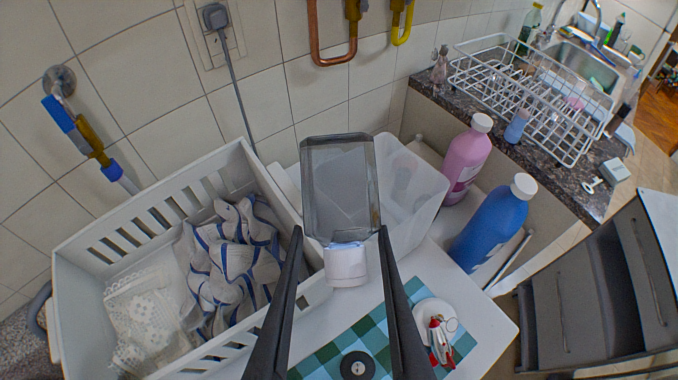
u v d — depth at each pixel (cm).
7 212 24.1
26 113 21.0
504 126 59.1
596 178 49.7
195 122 42.2
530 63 67.4
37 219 29.2
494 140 58.3
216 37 34.4
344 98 62.0
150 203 37.3
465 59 79.5
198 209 55.3
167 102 36.4
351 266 14.1
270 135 55.5
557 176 50.0
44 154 25.8
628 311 55.6
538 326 88.8
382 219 49.6
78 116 25.0
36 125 23.0
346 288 41.9
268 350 9.0
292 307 11.8
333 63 48.2
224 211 45.6
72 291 28.3
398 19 48.4
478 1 65.6
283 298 11.1
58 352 19.9
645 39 104.5
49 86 21.6
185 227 43.6
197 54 34.8
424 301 39.2
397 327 10.2
